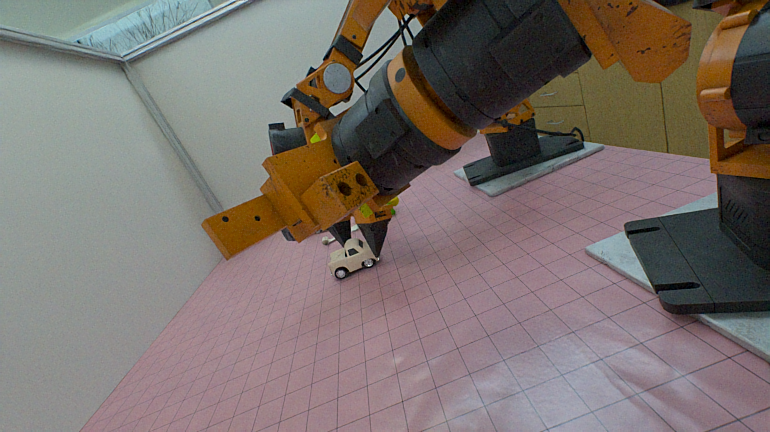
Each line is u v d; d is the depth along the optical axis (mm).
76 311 514
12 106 555
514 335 295
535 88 139
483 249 441
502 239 443
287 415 322
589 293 303
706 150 1124
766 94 188
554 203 471
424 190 764
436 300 385
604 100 1447
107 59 841
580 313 287
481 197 595
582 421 213
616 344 249
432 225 575
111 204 668
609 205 412
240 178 1042
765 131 202
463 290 381
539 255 381
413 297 409
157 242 747
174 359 526
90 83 757
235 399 376
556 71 127
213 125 984
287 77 960
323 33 931
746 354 209
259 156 1025
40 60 650
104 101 776
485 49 125
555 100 1760
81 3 2085
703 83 213
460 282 397
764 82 186
